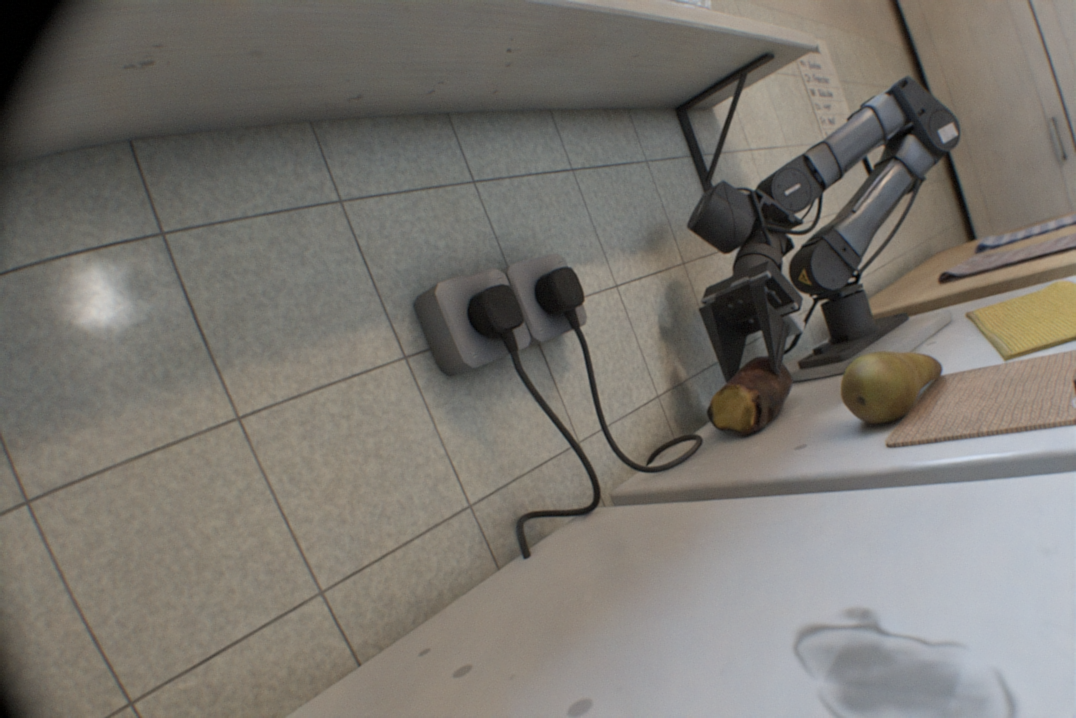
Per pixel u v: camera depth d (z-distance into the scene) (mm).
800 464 514
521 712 311
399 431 545
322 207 523
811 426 606
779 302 715
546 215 710
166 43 332
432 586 543
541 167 716
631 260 805
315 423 493
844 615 292
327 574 481
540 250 696
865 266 803
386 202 568
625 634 351
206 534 422
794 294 727
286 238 497
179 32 328
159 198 428
